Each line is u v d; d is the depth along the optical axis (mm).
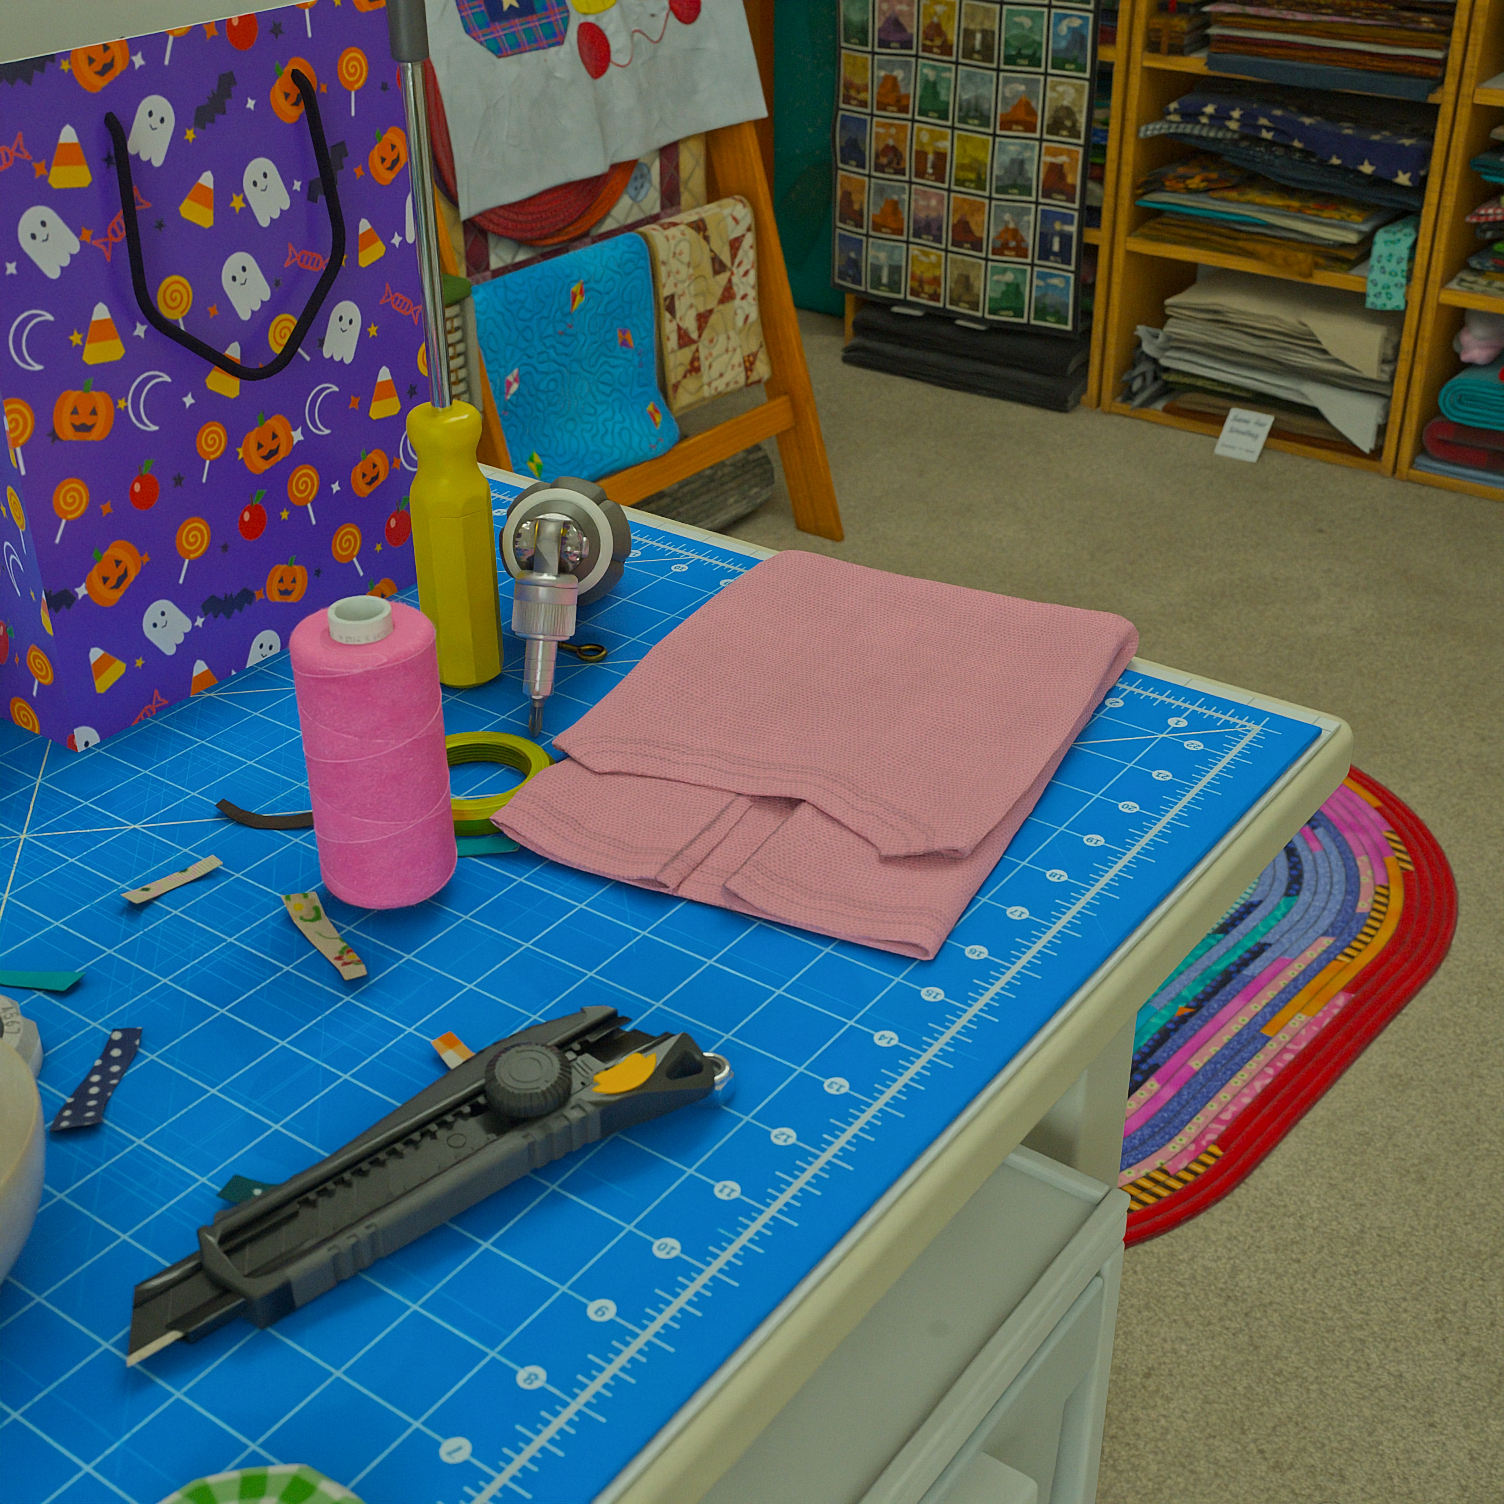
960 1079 552
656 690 719
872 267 3652
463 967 598
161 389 696
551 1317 477
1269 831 678
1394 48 2980
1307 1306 1705
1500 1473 1555
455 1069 525
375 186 750
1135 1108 1915
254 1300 468
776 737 698
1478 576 2944
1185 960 2120
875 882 628
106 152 651
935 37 3397
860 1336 662
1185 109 3202
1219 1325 1687
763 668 738
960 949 604
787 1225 503
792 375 2986
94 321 665
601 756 686
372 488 793
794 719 706
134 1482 437
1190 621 2825
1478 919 2194
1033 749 681
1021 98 3349
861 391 3638
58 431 666
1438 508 3160
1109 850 651
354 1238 482
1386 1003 2054
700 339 2869
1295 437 3334
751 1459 619
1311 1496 1537
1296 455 3355
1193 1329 1684
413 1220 491
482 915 622
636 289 2734
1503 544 3040
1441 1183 1834
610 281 2689
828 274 3970
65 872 644
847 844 646
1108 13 3253
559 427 2690
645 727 703
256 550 752
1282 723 722
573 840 648
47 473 667
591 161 2648
